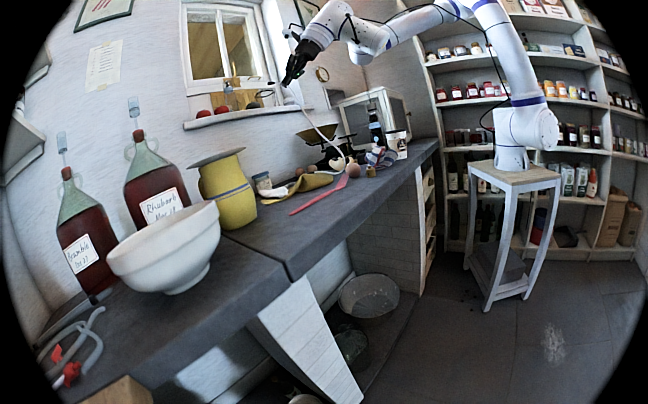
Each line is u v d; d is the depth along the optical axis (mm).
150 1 219
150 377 85
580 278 460
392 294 1044
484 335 642
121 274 121
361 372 683
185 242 167
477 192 1103
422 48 943
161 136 462
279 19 747
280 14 732
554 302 510
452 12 387
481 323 713
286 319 285
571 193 574
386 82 1340
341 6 384
